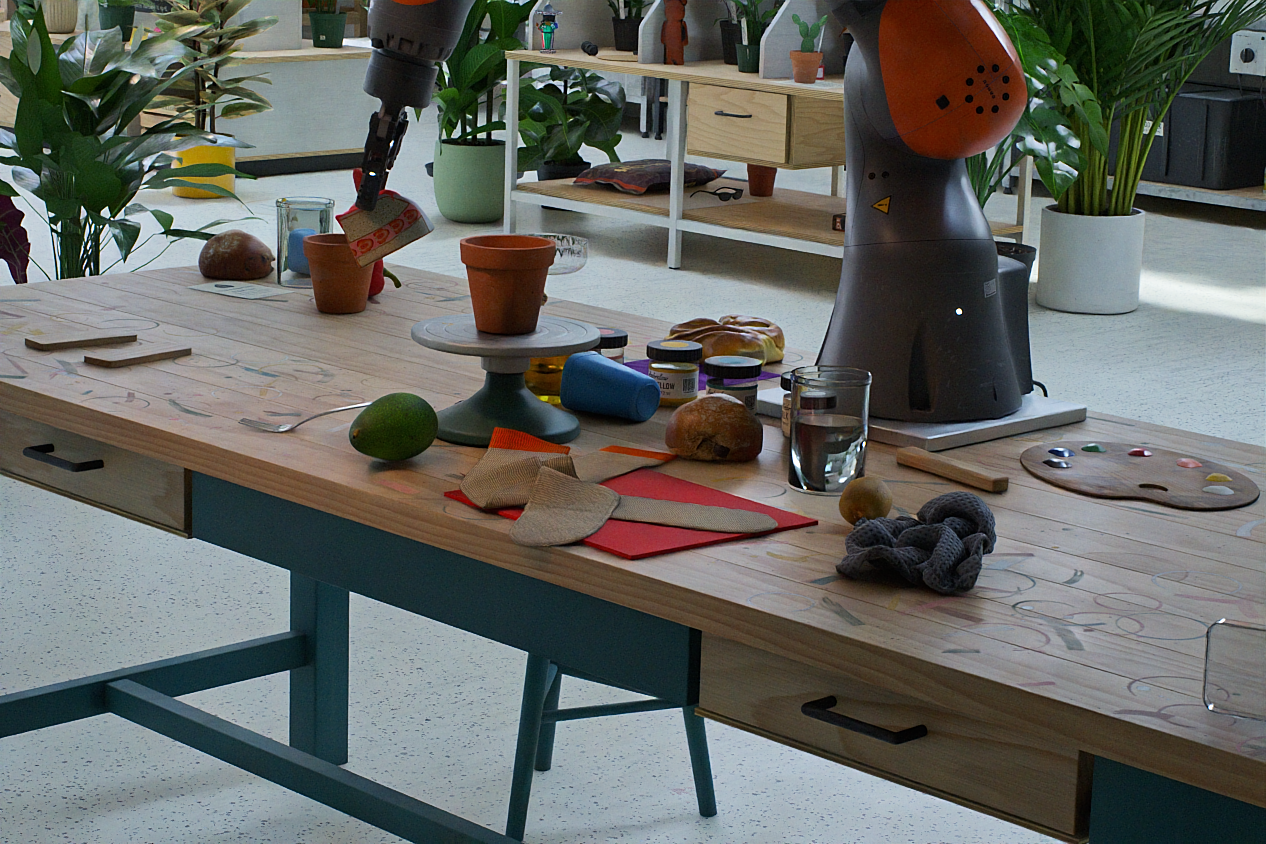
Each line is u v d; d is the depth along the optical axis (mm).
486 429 2914
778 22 8592
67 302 3666
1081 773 2212
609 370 3060
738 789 4152
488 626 2702
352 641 4823
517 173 10379
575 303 3779
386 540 2799
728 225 8685
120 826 3926
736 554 2526
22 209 9670
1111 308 8261
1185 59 8354
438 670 4677
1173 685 2182
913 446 2961
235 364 3301
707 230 8714
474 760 4242
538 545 2533
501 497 2643
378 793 3495
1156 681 2190
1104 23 7916
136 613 4948
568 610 2616
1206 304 8508
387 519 2697
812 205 9087
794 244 8459
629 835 3952
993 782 2271
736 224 8660
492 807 4046
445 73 9724
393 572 2797
